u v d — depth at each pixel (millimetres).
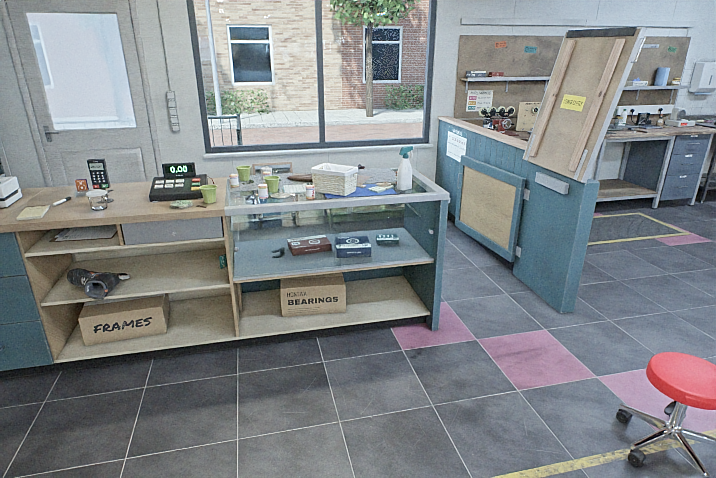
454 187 4878
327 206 2600
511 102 5217
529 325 3170
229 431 2294
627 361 2807
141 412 2413
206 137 4673
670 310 3352
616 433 2283
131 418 2374
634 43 2673
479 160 4297
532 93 5235
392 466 2102
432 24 4768
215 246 3169
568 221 3136
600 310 3351
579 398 2511
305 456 2154
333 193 2697
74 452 2174
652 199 5803
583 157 2940
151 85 4352
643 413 2265
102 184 2545
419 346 2947
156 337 2830
